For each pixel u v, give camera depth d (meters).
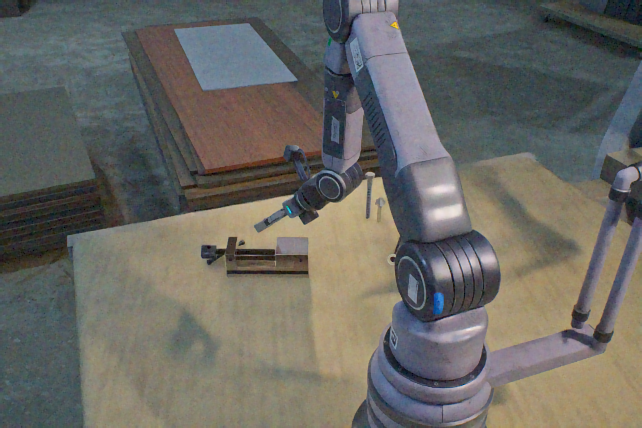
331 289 1.227
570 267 1.297
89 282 1.238
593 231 1.415
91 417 0.956
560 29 6.147
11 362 2.251
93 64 5.093
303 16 6.470
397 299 1.203
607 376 1.038
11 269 2.724
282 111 2.848
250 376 1.030
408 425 0.753
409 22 6.310
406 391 0.743
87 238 1.402
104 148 3.758
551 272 1.282
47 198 2.558
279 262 1.237
